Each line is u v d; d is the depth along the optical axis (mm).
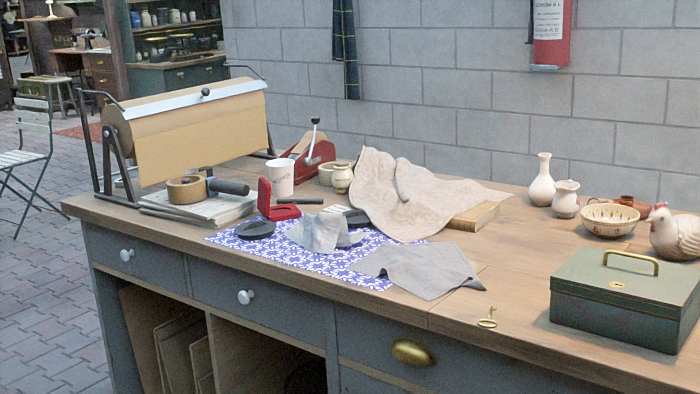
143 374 2148
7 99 9045
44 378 2767
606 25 2901
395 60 3629
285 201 1800
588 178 3141
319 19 3876
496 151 3404
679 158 2866
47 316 3293
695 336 1068
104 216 1821
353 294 1305
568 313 1109
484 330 1133
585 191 3168
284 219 1677
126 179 1845
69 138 7196
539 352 1077
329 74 3945
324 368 2121
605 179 3092
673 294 1025
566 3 2866
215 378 1774
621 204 1574
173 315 2231
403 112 3692
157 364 2187
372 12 3635
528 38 3024
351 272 1368
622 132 2985
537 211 1641
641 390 986
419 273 1326
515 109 3273
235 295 1615
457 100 3461
